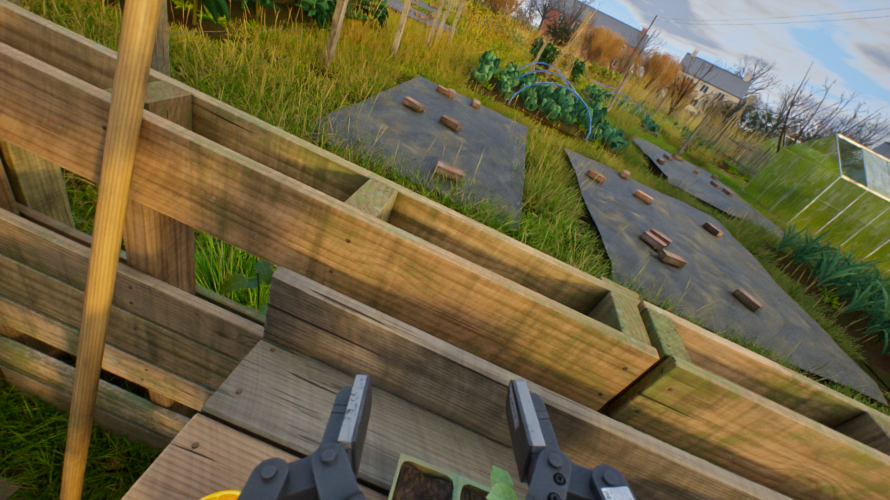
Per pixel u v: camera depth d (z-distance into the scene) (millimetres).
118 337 652
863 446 443
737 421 449
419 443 418
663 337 469
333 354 432
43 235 551
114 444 868
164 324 600
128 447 850
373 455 388
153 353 656
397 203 515
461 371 400
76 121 420
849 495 477
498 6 42553
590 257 2876
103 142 428
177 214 464
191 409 925
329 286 474
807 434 437
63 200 782
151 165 431
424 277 433
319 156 502
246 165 406
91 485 817
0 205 662
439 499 338
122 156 392
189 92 488
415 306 461
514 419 159
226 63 3021
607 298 511
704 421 461
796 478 480
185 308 564
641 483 436
